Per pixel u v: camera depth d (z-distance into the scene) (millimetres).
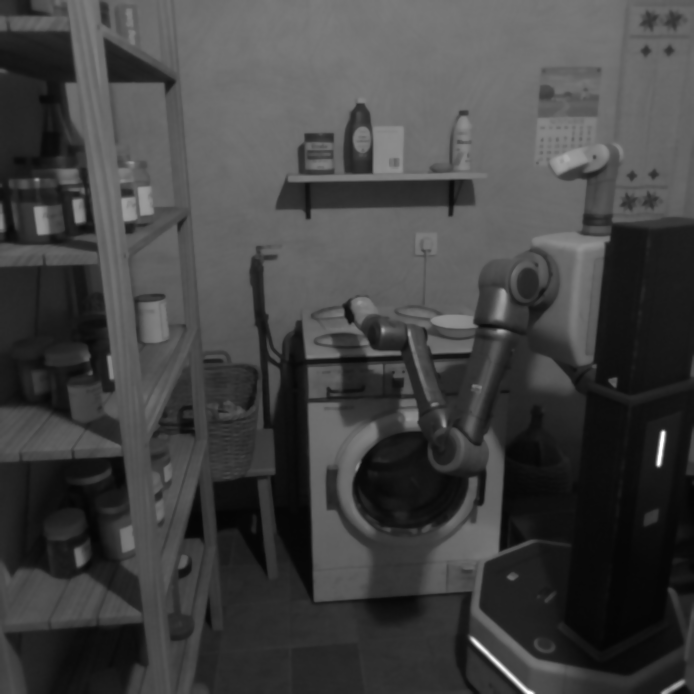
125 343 994
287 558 2344
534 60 2264
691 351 1426
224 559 2343
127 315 983
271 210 2334
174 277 2373
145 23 2126
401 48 2215
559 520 2188
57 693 1403
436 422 1440
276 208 2333
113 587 1207
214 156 2264
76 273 1648
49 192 1123
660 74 2304
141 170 2256
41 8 951
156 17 2124
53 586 1213
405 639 1954
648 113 2342
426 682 1798
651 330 1338
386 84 2244
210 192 2298
